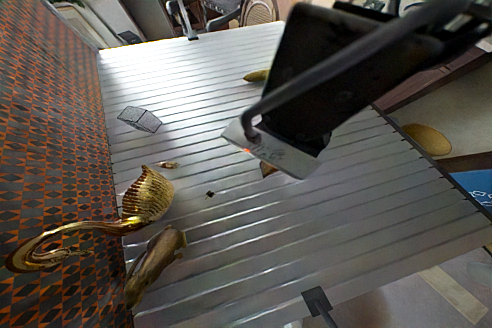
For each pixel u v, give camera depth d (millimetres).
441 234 339
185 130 449
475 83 889
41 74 333
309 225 347
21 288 182
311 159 85
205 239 337
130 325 275
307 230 343
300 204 365
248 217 354
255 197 372
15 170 224
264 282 305
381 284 304
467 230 342
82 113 392
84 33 1376
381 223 348
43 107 305
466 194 377
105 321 243
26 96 284
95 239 285
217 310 288
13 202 208
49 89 335
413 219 352
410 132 1247
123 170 401
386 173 396
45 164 263
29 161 244
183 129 451
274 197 372
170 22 1322
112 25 1434
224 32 646
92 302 239
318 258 321
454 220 356
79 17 1277
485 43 647
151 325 280
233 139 96
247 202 367
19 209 210
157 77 538
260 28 663
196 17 1429
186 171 399
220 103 492
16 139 241
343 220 351
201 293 300
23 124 259
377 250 328
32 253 140
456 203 369
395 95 1038
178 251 326
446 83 959
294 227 345
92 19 1329
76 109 380
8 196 206
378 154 418
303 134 83
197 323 281
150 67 559
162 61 572
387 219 352
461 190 381
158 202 288
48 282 205
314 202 367
